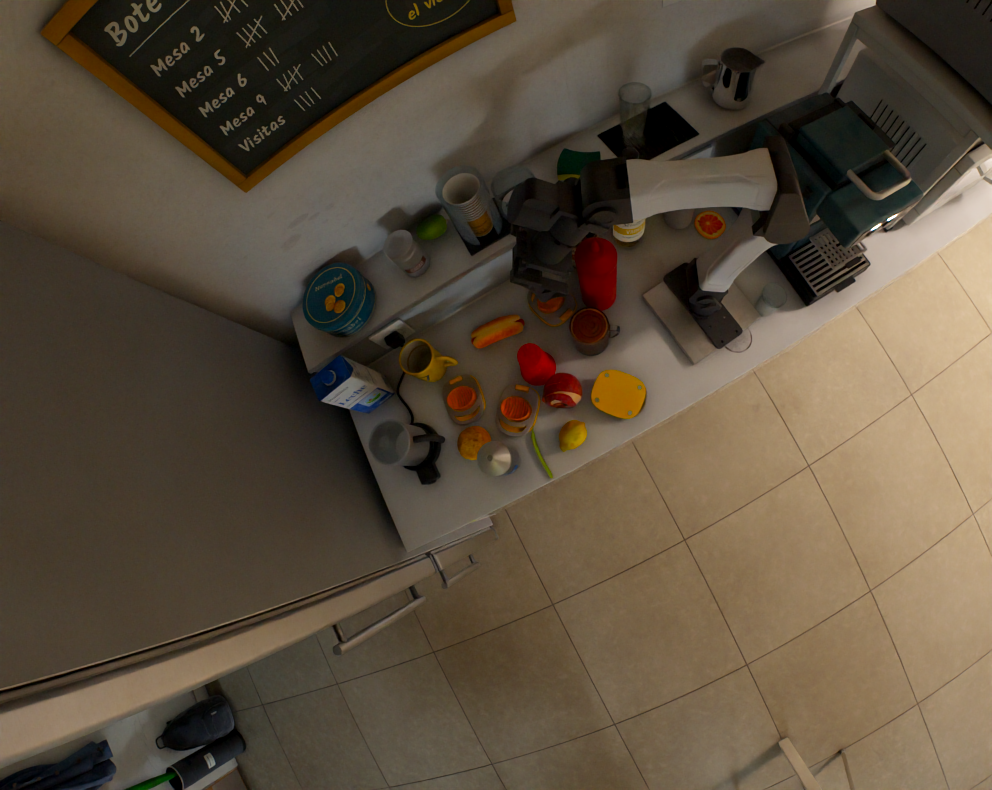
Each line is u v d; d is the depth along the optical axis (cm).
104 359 46.5
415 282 88.9
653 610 154.8
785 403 155.7
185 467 52.8
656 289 88.5
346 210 78.0
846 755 120.5
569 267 67.0
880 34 51.1
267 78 47.0
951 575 123.2
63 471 35.2
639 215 50.7
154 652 35.9
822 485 146.1
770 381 158.8
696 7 62.9
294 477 75.6
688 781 135.7
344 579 73.1
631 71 74.0
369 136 65.3
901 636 125.0
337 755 174.2
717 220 88.2
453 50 55.1
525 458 90.5
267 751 183.7
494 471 80.2
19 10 23.9
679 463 163.0
